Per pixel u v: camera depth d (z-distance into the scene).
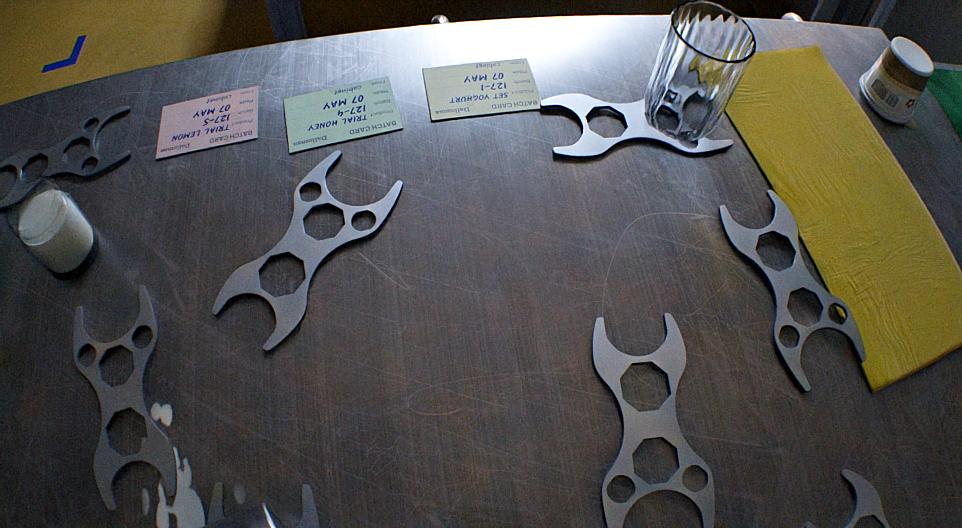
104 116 0.478
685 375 0.382
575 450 0.358
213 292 0.403
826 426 0.362
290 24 0.908
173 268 0.411
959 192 0.470
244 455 0.349
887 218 0.447
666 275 0.418
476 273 0.416
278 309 0.394
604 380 0.376
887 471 0.343
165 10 1.910
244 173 0.453
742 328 0.399
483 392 0.375
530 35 0.535
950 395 0.369
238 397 0.367
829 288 0.414
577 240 0.430
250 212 0.435
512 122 0.482
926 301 0.408
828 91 0.518
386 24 1.847
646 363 0.385
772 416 0.367
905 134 0.502
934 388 0.373
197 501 0.331
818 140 0.485
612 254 0.425
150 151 0.463
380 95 0.491
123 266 0.410
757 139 0.481
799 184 0.458
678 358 0.384
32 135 0.474
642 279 0.416
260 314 0.396
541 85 0.503
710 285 0.415
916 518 0.324
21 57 1.825
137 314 0.392
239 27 1.847
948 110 0.572
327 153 0.463
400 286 0.409
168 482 0.331
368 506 0.338
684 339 0.395
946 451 0.347
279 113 0.483
